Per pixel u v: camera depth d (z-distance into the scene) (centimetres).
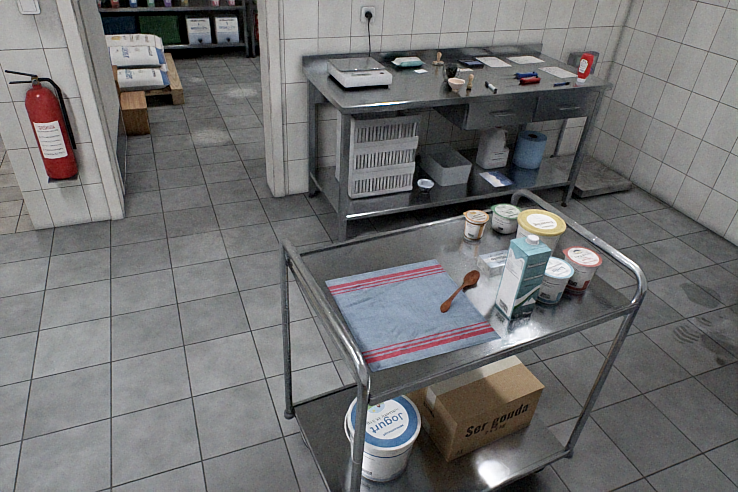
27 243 290.7
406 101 263.9
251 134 430.3
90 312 248.2
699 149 338.9
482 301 137.8
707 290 287.5
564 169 387.3
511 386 173.8
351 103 257.3
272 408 208.5
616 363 238.6
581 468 193.7
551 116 306.9
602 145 412.3
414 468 169.3
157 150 396.4
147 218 318.0
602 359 240.2
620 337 148.0
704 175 338.7
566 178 347.9
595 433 206.7
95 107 276.5
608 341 250.2
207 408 206.9
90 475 181.7
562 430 207.1
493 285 143.7
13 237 294.7
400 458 158.6
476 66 322.7
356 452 119.6
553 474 191.1
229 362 227.1
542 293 137.0
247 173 373.2
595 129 416.1
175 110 465.2
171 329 241.7
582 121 412.4
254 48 609.4
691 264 307.5
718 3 312.9
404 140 299.7
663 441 205.3
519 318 133.1
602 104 405.6
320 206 340.4
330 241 307.8
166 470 184.6
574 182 346.7
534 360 237.4
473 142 384.0
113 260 282.1
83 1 286.3
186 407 206.8
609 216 349.2
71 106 273.4
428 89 281.5
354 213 296.8
